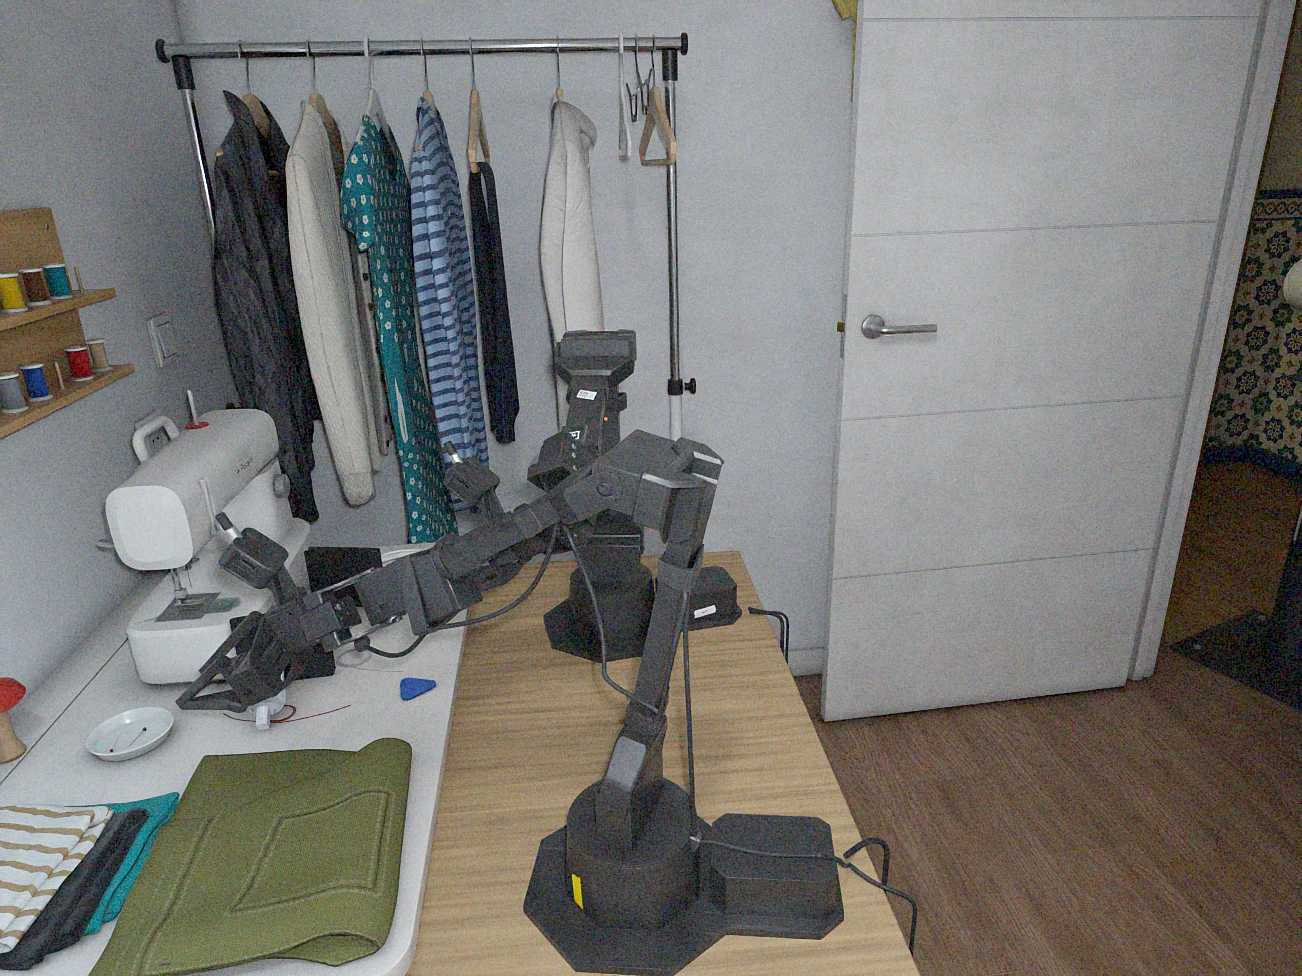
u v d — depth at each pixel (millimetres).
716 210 1974
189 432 1235
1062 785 1988
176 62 1479
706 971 746
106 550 1320
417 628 771
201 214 1770
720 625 1298
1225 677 2375
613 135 1892
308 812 869
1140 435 2065
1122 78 1762
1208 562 3036
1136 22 1727
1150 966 1541
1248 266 3667
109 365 1294
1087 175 1822
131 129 1491
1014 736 2159
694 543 671
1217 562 3034
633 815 760
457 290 1710
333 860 792
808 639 2413
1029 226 1842
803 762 1001
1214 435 3937
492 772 999
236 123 1436
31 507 1141
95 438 1310
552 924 786
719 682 1159
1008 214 1825
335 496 2106
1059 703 2283
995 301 1889
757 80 1887
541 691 1150
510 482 2146
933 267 1841
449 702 1075
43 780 955
